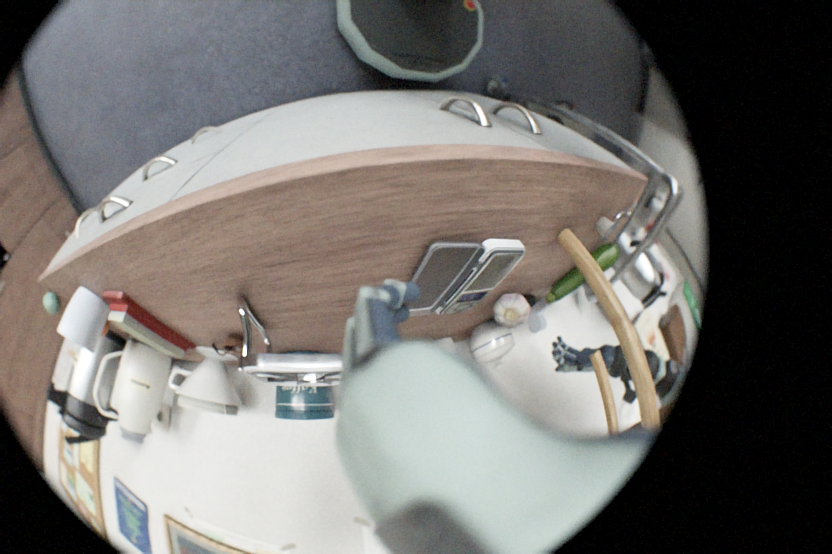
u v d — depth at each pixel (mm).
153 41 354
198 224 117
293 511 191
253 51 537
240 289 175
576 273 215
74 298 150
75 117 389
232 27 436
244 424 349
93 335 161
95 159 641
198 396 239
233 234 127
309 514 187
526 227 140
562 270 226
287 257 147
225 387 291
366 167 101
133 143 680
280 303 196
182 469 232
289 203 114
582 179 96
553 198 115
